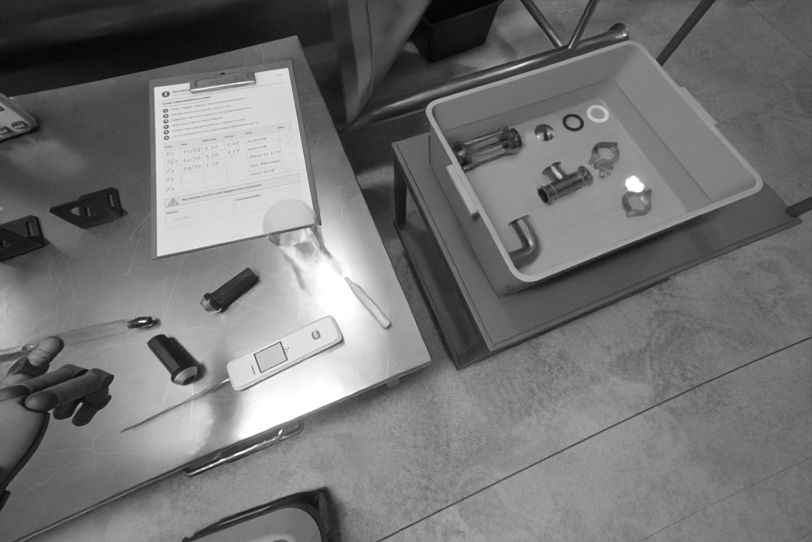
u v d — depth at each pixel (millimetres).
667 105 764
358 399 1256
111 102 561
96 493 378
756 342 1356
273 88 574
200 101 562
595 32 1938
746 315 1393
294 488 1156
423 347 436
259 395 413
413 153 880
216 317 444
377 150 1638
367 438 1212
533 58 1329
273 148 533
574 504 1156
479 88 734
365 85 991
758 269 1462
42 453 390
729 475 1198
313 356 430
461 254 786
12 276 458
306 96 574
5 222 484
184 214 491
